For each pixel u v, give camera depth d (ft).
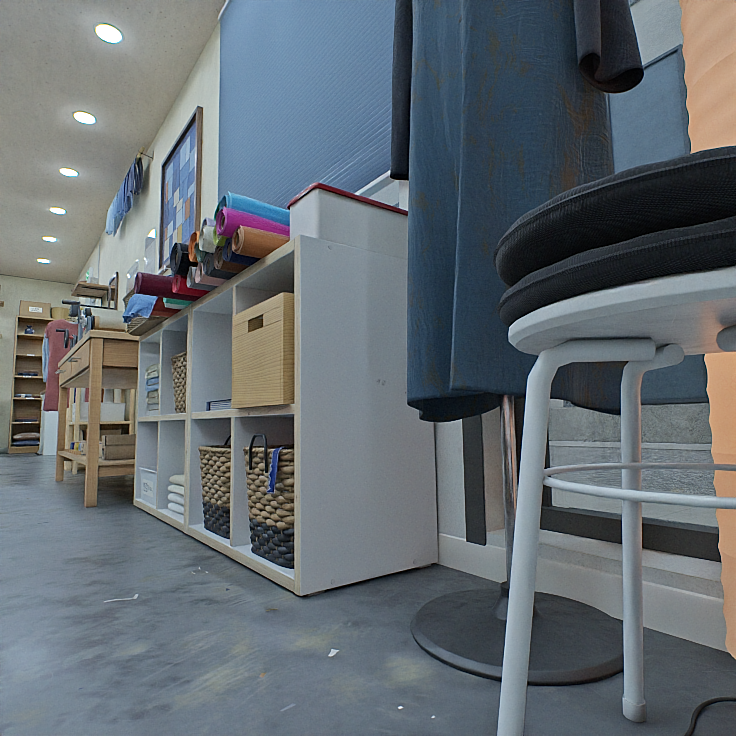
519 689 1.385
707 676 2.252
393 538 3.833
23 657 2.544
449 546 4.014
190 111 10.609
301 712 2.020
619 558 2.994
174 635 2.782
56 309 25.078
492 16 2.720
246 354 4.131
